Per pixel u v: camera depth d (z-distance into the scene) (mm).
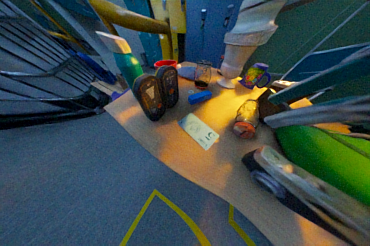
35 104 970
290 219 136
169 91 226
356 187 136
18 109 975
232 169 176
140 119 250
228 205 655
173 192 712
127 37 1998
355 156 155
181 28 1254
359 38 1078
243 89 394
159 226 576
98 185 707
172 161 186
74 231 598
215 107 293
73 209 647
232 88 373
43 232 615
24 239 614
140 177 766
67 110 1091
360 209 101
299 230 132
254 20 195
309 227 136
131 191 684
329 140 172
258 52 1287
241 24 208
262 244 582
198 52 1425
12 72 813
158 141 212
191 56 1564
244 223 610
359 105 72
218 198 686
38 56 951
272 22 202
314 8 1032
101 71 879
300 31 1102
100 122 1148
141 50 2360
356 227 95
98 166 794
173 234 561
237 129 207
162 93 205
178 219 595
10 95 902
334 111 79
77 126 1090
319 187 105
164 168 852
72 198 678
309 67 954
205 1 995
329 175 147
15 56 835
